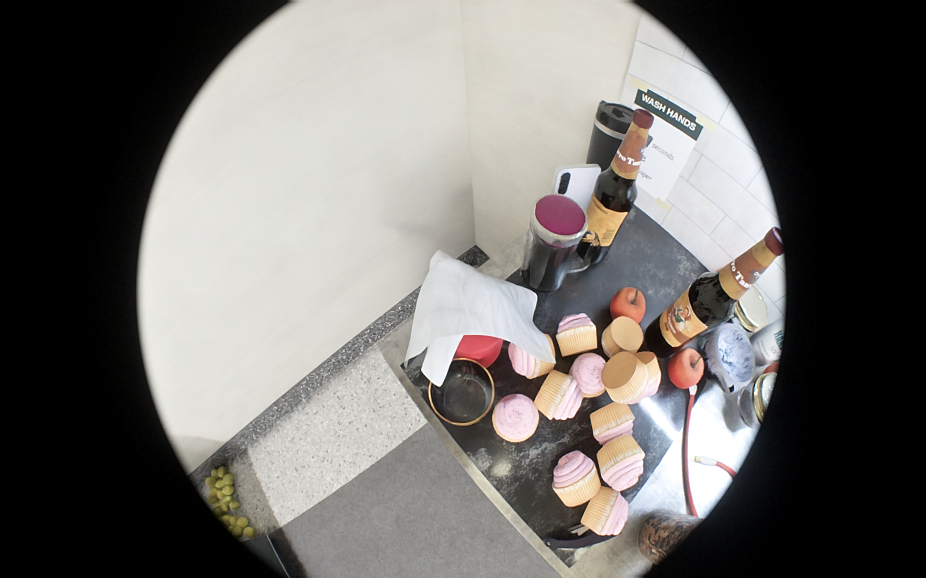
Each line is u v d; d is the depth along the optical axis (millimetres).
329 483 1064
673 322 313
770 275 316
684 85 292
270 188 575
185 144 352
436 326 306
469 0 497
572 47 418
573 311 433
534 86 568
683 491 273
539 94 574
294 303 878
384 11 443
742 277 199
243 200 537
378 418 1218
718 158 316
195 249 500
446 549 909
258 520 940
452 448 351
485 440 353
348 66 499
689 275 444
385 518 986
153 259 416
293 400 1204
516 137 745
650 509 272
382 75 571
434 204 1056
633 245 486
